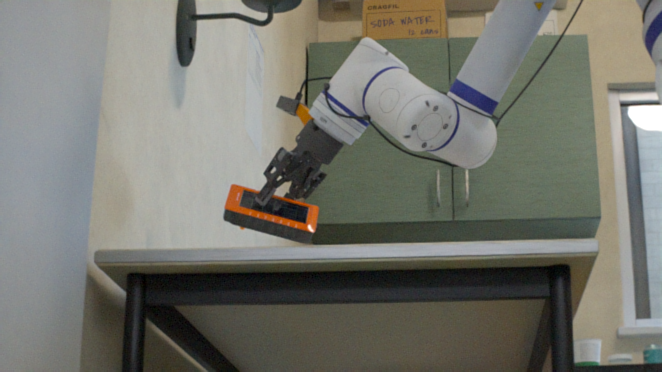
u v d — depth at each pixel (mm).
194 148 2321
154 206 2004
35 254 1085
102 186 1709
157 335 1994
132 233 1862
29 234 1071
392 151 3881
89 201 1256
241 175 2815
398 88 1874
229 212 1958
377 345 2072
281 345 2081
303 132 1983
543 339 1820
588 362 3399
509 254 1540
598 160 4141
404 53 4001
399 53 4003
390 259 1558
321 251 1569
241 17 2228
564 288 1554
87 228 1246
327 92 1966
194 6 2269
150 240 1971
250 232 2914
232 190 1998
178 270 1613
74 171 1208
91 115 1269
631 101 4276
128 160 1850
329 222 3819
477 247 1548
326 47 4041
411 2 4131
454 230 3869
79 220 1220
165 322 1754
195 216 2315
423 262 1561
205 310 1835
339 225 3832
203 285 1617
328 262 1567
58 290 1146
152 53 2011
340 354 2152
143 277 1627
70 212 1191
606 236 4041
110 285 1734
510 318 1870
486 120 1972
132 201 1868
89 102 1263
